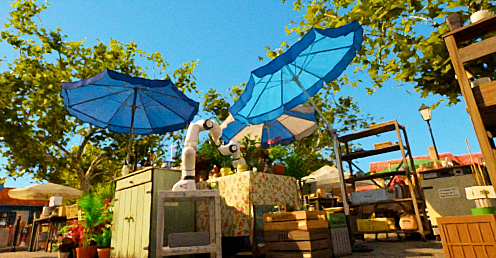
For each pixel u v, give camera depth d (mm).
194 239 2277
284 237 2253
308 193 3383
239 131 5600
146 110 5088
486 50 1642
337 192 4852
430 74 4483
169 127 5298
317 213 2276
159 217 2211
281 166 3072
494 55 3928
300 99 4178
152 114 5144
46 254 5590
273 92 3869
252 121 3912
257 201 2576
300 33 6998
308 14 7061
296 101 4192
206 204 2917
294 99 4200
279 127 5648
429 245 2927
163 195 2269
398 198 3825
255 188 2603
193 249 2196
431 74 4427
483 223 1405
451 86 4752
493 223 1378
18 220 8173
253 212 2606
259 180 2669
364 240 4236
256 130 5667
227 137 5536
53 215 6547
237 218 2531
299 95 4177
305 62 3668
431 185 3513
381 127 4096
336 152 3140
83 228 3380
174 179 2871
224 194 2758
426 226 3735
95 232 3481
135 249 2654
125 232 2847
